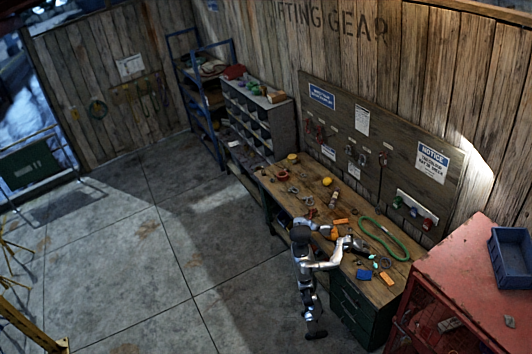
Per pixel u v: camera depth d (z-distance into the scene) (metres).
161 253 3.703
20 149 4.353
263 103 3.155
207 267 3.472
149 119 5.521
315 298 2.263
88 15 4.140
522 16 1.032
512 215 1.461
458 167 1.661
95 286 3.384
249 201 4.246
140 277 3.444
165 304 3.136
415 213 2.110
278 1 2.630
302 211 2.698
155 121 5.599
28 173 4.595
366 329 2.255
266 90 3.405
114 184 4.972
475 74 1.367
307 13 2.353
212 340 2.785
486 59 1.278
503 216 1.518
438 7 1.390
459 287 1.313
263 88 3.207
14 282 3.247
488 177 1.531
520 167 1.329
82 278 3.491
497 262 1.307
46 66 4.167
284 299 3.051
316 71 2.609
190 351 2.705
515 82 1.193
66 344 2.778
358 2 1.842
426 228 2.017
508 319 1.125
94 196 4.787
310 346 2.635
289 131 3.307
